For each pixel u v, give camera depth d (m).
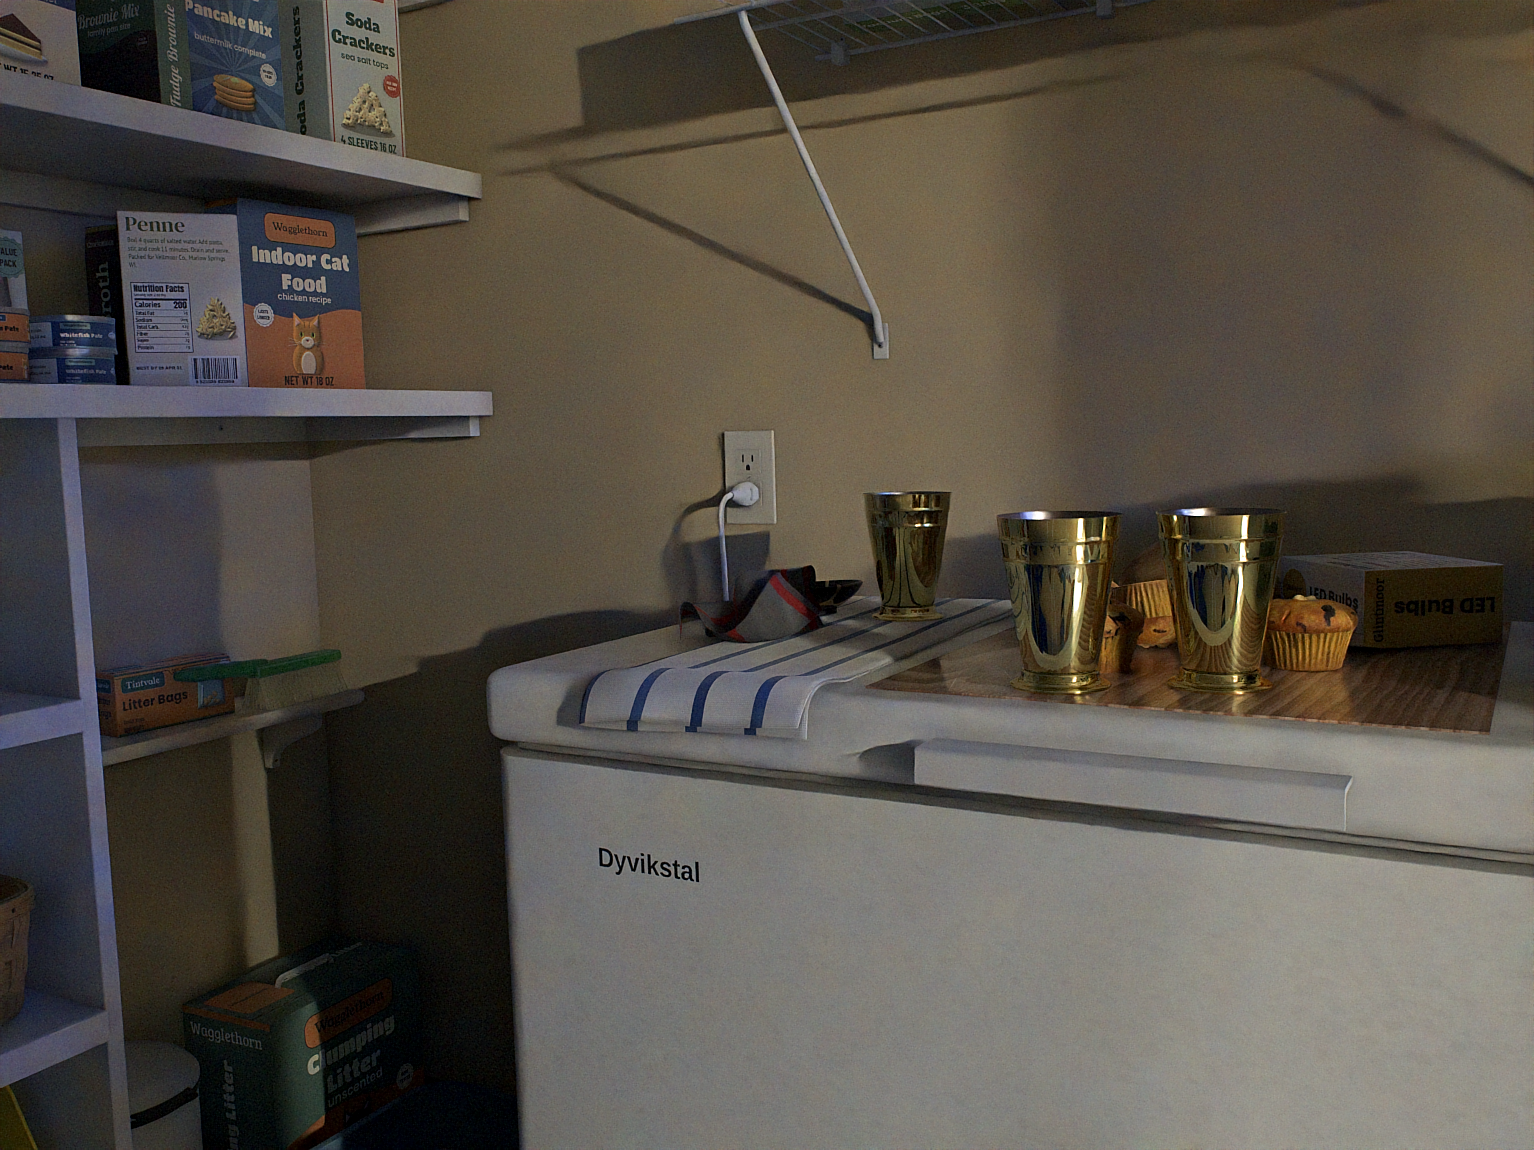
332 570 2.059
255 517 1.977
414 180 1.732
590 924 1.086
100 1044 1.384
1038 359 1.489
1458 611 1.065
